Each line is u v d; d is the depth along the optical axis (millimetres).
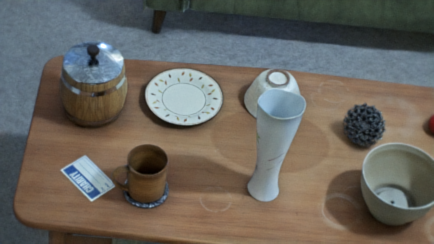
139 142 1979
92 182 1898
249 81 2125
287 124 1715
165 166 1819
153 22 2791
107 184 1899
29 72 2670
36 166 1914
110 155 1950
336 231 1877
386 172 1940
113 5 2884
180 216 1866
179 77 2094
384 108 2109
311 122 2061
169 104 2047
